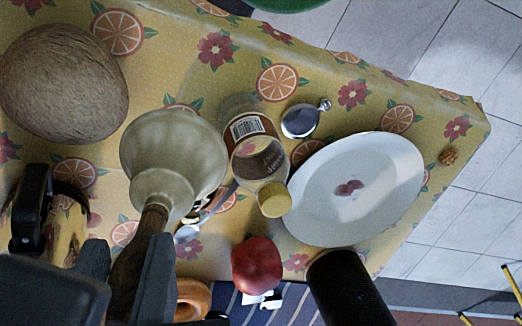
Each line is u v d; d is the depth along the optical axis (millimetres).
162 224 302
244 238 741
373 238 821
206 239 721
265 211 472
